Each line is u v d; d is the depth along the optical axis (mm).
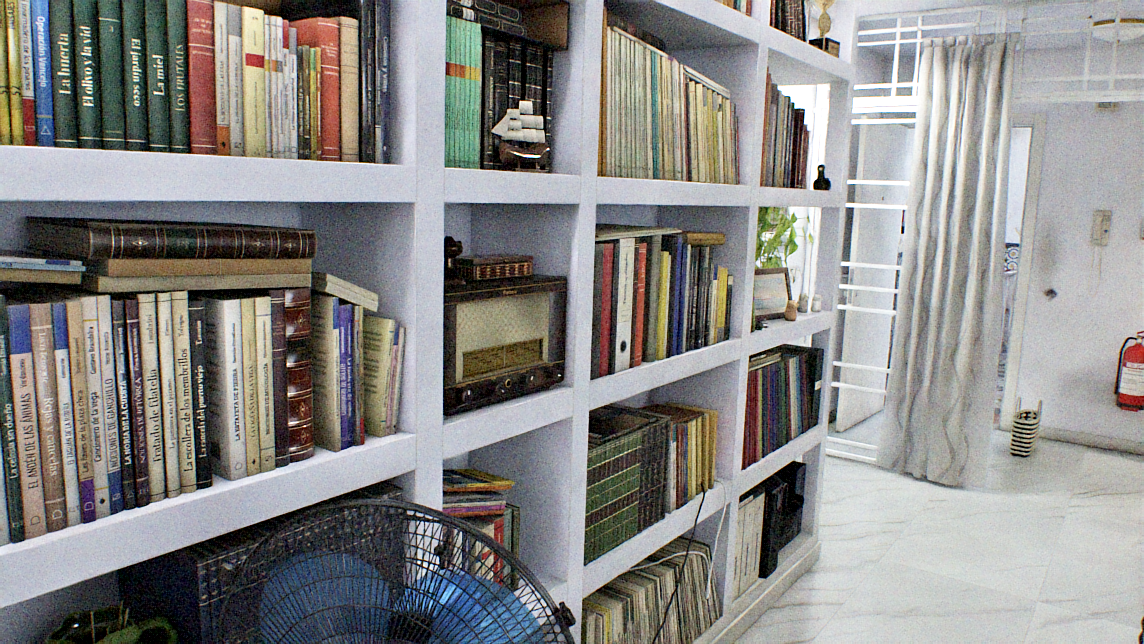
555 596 1840
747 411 2635
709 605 2551
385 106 1317
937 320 4287
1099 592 3118
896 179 5472
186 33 1041
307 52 1183
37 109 906
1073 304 5065
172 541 1079
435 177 1392
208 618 1156
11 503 929
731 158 2335
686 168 2126
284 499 1218
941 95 4046
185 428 1101
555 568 1890
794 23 2607
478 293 1547
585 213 1759
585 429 1858
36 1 890
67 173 922
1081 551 3497
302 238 1220
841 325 5457
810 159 4646
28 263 923
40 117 909
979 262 4037
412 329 1401
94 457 1006
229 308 1134
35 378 939
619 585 2197
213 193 1071
